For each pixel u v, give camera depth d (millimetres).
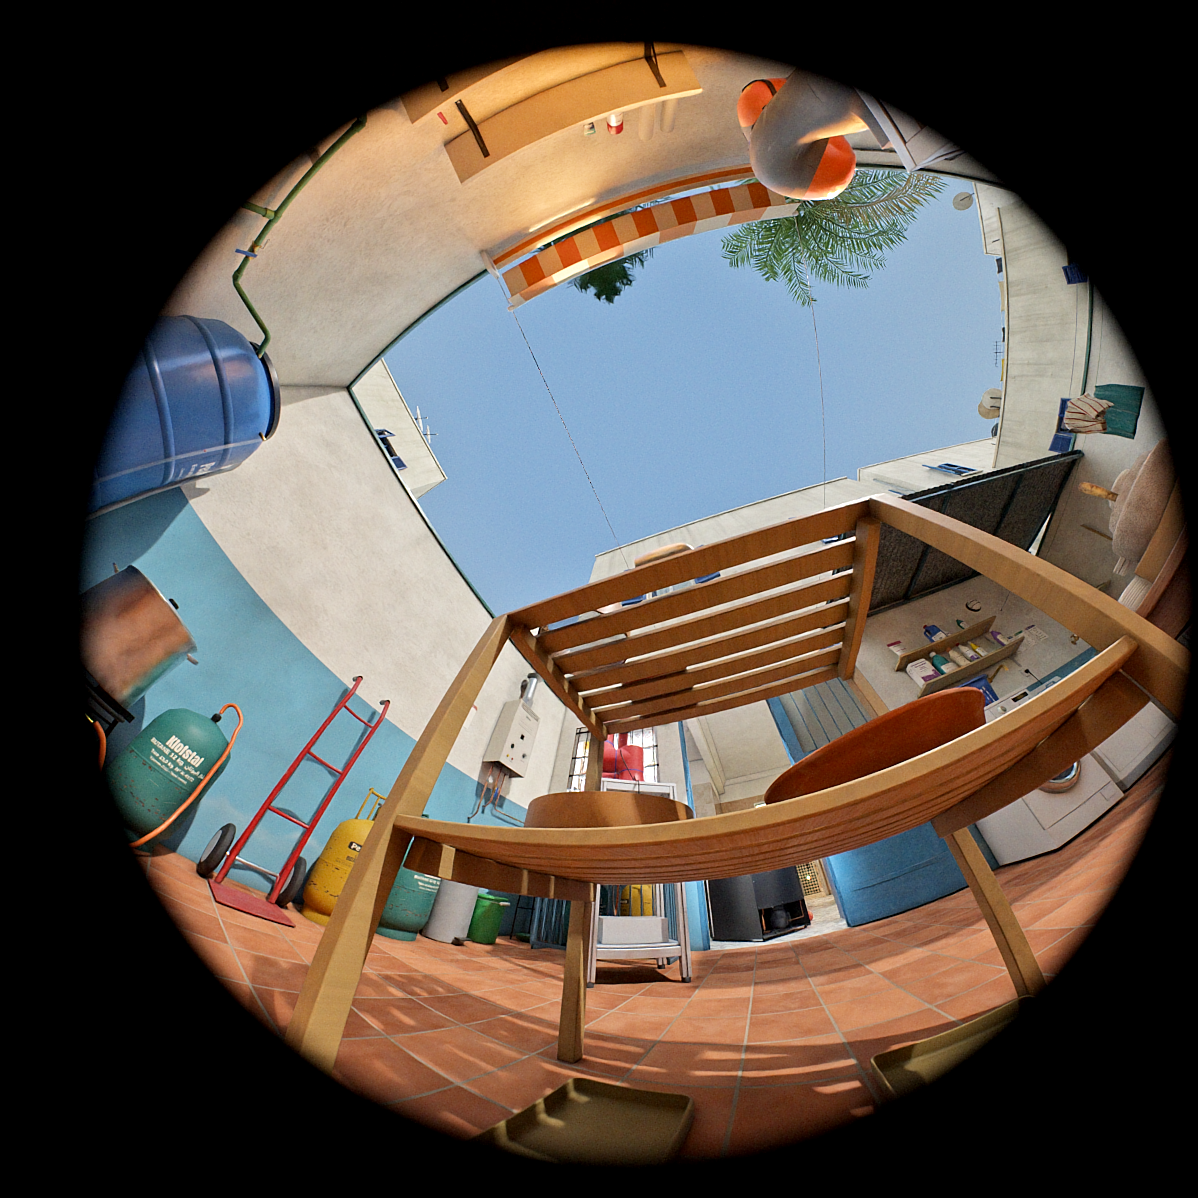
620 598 565
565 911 1314
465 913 966
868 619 2655
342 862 632
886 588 2489
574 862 237
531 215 779
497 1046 220
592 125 359
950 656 1795
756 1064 183
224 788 468
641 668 687
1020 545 2092
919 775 126
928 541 320
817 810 142
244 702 641
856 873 1127
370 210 395
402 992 302
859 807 142
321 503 1147
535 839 188
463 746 1753
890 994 260
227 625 635
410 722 1429
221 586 628
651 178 717
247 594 735
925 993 208
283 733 759
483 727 2003
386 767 1180
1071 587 133
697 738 3965
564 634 623
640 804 329
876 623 2567
